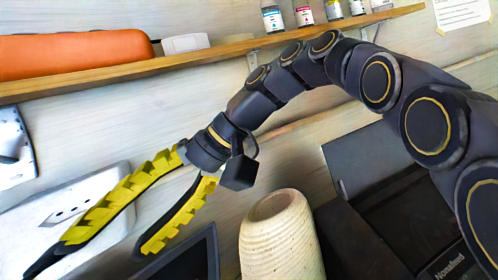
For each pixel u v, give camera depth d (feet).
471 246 0.444
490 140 0.455
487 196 0.423
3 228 1.780
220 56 1.815
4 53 1.549
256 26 2.408
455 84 0.609
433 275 1.243
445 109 0.515
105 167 1.947
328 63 0.902
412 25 3.157
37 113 1.900
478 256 0.436
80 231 0.938
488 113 0.505
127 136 2.006
